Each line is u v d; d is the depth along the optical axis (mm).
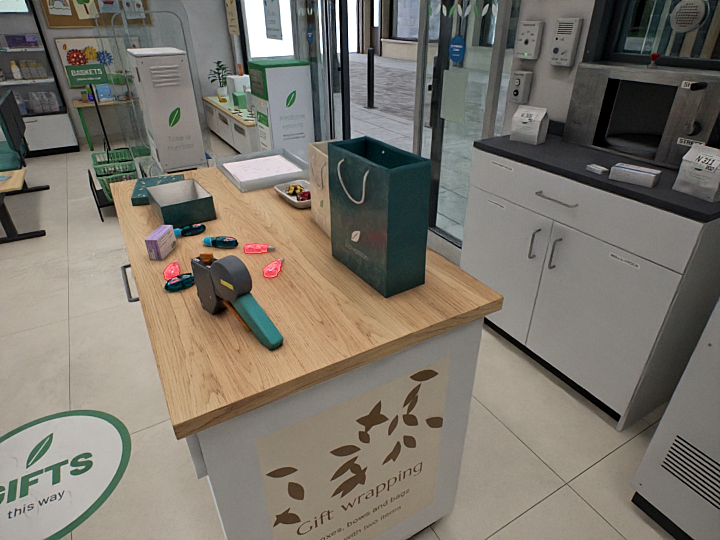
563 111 2003
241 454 816
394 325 897
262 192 1560
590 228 1592
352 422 939
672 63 1646
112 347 2203
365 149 1075
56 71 5179
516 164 1807
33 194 4074
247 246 1173
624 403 1658
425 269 1088
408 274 989
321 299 980
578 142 1894
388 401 970
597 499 1499
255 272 1084
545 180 1705
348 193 983
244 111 5024
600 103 1769
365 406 937
